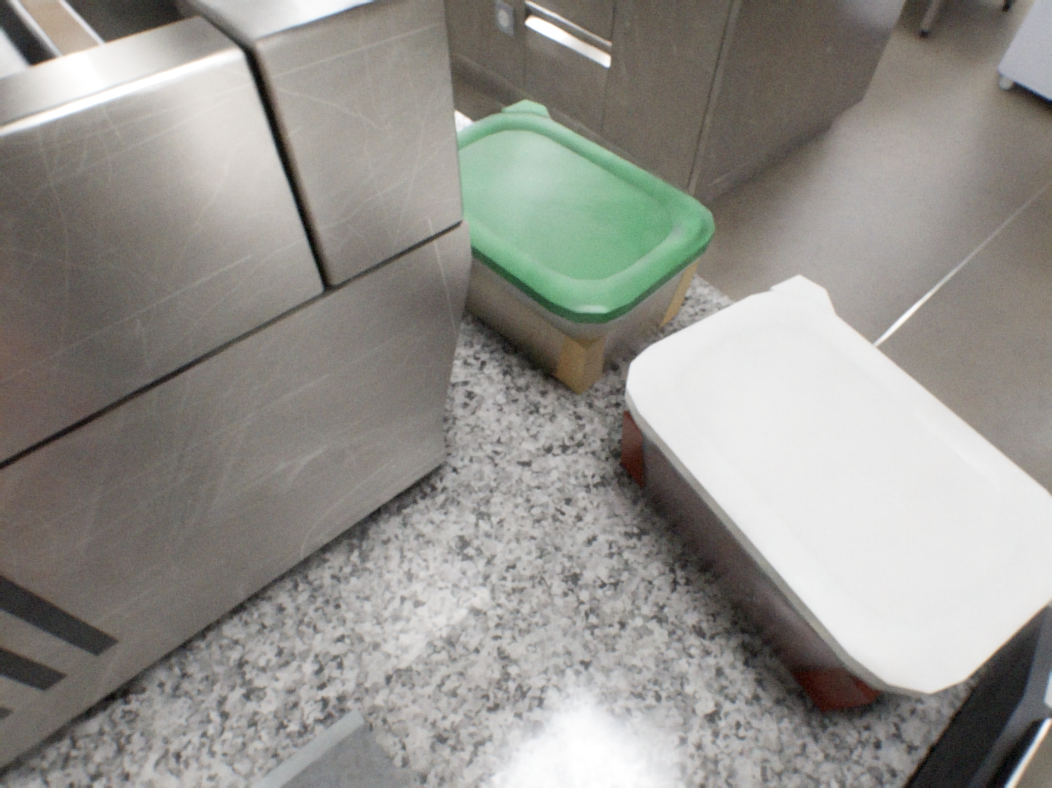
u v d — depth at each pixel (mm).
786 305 347
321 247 217
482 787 285
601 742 297
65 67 153
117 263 172
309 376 251
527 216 392
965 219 1956
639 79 1693
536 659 319
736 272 1790
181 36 163
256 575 313
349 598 336
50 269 161
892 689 238
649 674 316
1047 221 1960
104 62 154
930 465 291
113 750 290
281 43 165
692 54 1527
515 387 421
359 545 354
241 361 223
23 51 315
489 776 288
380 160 209
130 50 158
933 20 2639
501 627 329
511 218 391
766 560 263
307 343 239
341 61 179
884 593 254
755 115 1720
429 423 333
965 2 2941
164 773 285
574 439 398
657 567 349
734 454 293
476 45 2147
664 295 411
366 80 188
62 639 248
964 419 1501
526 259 366
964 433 299
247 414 241
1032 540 267
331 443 287
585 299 347
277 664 315
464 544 355
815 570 258
